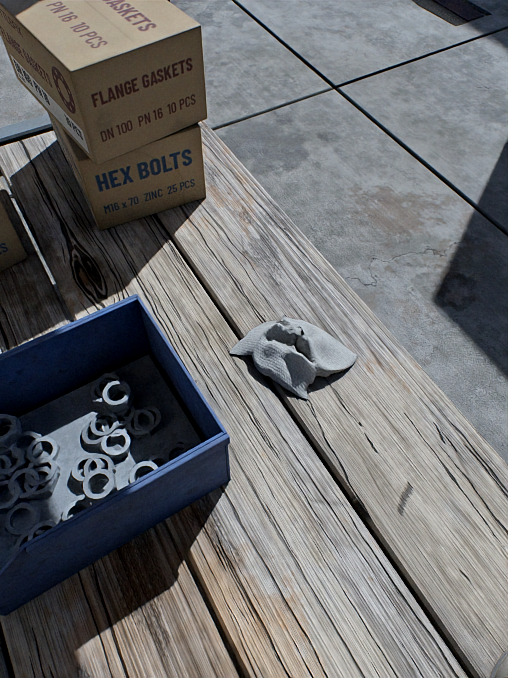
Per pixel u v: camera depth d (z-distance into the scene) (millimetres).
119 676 387
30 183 688
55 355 450
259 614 410
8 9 530
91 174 575
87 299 581
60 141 686
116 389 476
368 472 473
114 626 405
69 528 348
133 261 613
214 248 625
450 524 448
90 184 584
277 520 449
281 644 399
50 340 434
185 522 448
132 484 364
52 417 476
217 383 523
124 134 546
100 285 592
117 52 487
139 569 427
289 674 388
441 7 1452
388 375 529
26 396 469
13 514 424
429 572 427
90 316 444
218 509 454
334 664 392
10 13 528
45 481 435
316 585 421
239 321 566
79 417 476
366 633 403
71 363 469
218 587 420
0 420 452
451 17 1421
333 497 460
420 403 511
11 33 559
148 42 498
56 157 717
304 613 410
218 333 557
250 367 533
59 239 632
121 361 507
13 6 533
